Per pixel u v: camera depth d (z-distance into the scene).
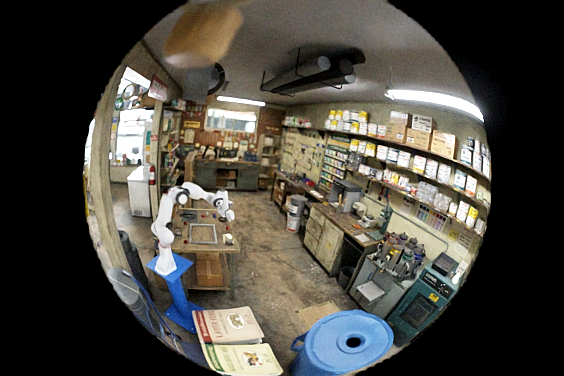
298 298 2.248
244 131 6.020
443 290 0.971
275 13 0.852
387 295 1.702
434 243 1.750
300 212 3.907
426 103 1.826
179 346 0.923
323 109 4.247
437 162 1.734
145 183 2.985
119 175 4.101
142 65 1.150
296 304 2.132
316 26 0.979
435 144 1.652
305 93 3.614
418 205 2.087
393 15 0.492
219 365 0.652
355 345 1.116
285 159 6.008
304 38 1.224
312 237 3.242
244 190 5.902
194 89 1.150
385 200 2.587
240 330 1.137
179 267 1.324
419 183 2.074
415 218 2.110
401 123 2.122
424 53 0.746
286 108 6.177
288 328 1.710
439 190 1.788
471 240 1.135
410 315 1.360
